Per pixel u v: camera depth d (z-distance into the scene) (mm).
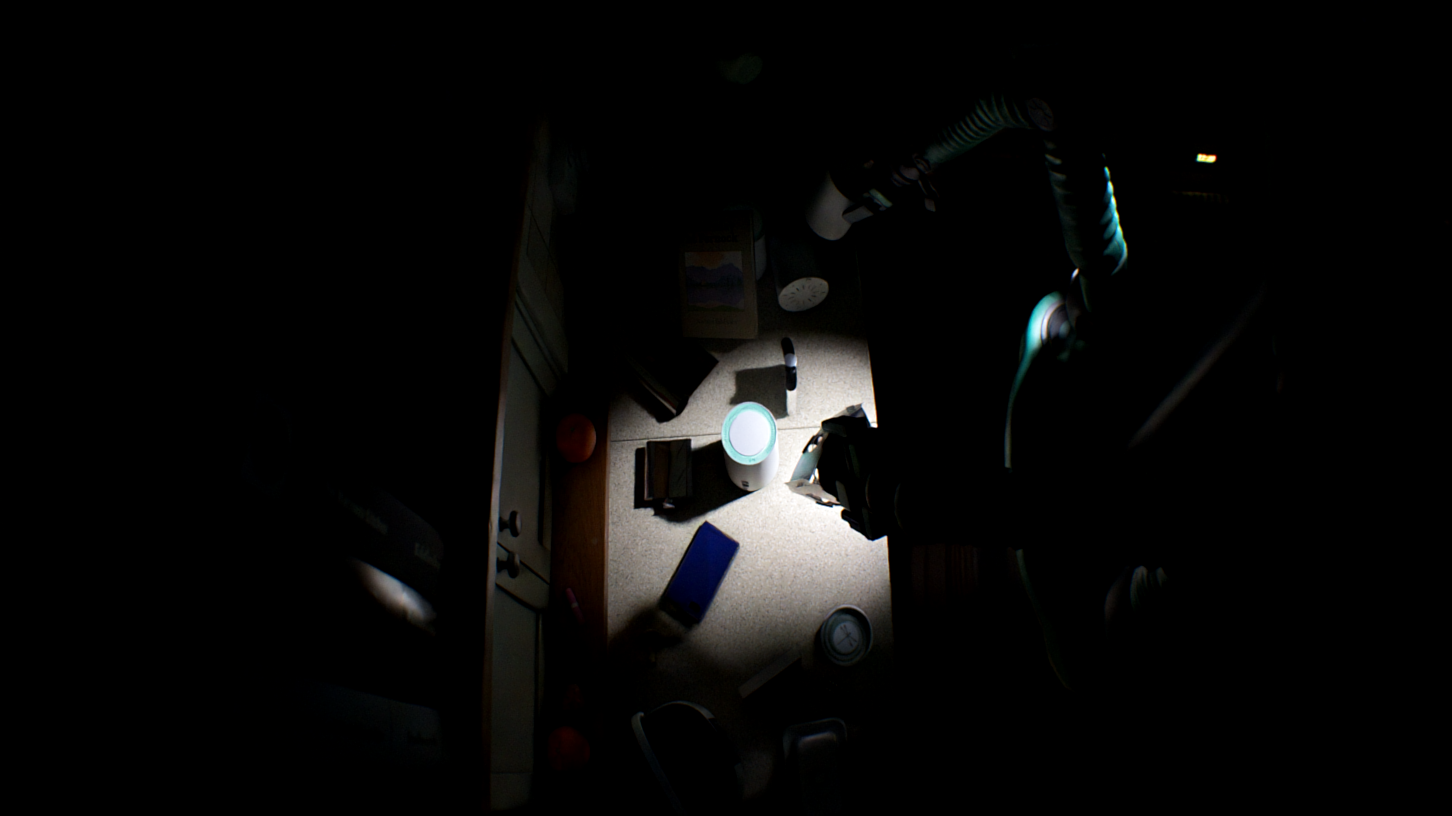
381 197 619
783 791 1179
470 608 480
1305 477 2042
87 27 277
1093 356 973
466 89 608
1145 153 1635
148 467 268
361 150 646
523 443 1204
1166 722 1873
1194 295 2204
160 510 257
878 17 1762
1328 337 337
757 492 1370
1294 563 1947
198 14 395
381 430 536
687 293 1443
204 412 273
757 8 1813
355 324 574
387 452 528
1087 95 742
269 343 519
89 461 276
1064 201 837
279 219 531
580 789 1148
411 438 530
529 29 671
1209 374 660
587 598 1262
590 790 1146
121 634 246
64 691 261
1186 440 931
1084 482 598
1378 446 2004
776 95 1450
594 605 1256
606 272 1540
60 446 284
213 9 412
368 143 556
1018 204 1905
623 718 1254
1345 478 2000
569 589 1257
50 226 271
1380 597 1799
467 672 465
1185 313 2338
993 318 2424
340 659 354
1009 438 1036
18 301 247
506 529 1077
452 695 460
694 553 1328
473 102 627
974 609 1307
